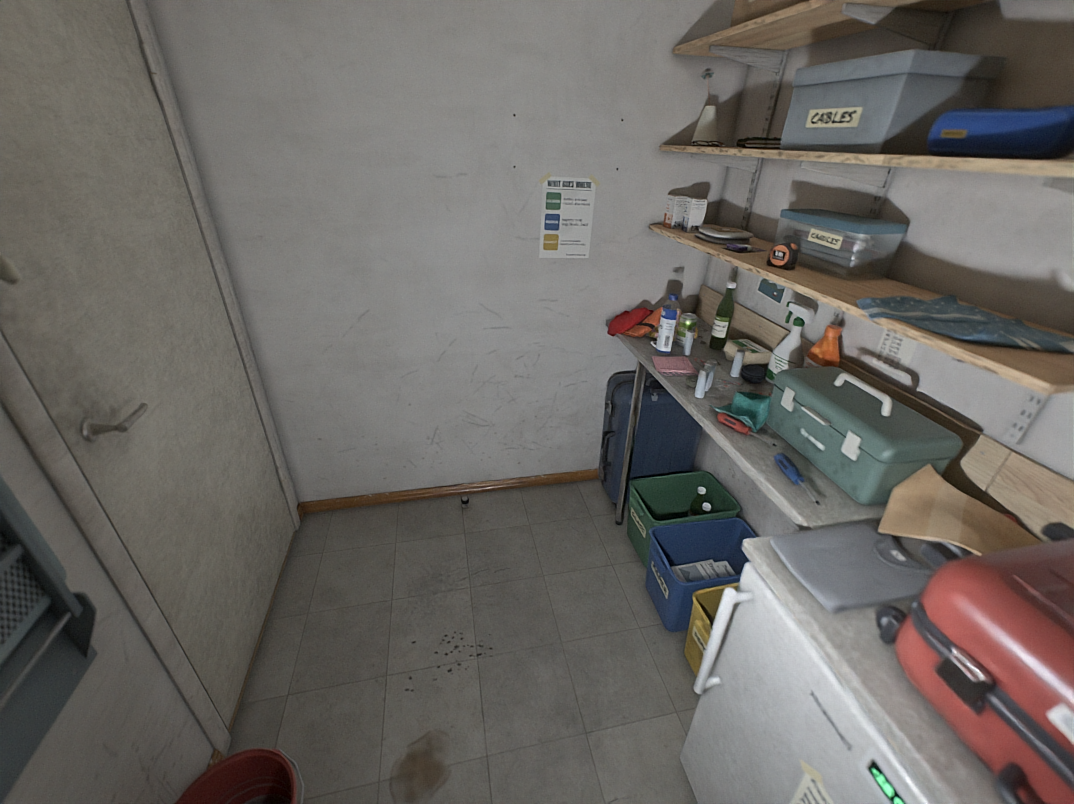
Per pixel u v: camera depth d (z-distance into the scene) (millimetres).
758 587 939
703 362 1726
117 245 1106
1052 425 951
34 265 875
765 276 1282
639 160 1813
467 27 1507
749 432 1288
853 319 1378
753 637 970
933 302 1038
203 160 1528
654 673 1631
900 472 1015
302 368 1926
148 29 1300
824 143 1094
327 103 1524
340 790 1319
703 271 2101
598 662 1658
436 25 1488
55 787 839
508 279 1929
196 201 1478
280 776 1201
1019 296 987
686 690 1584
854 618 807
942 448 996
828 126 1079
